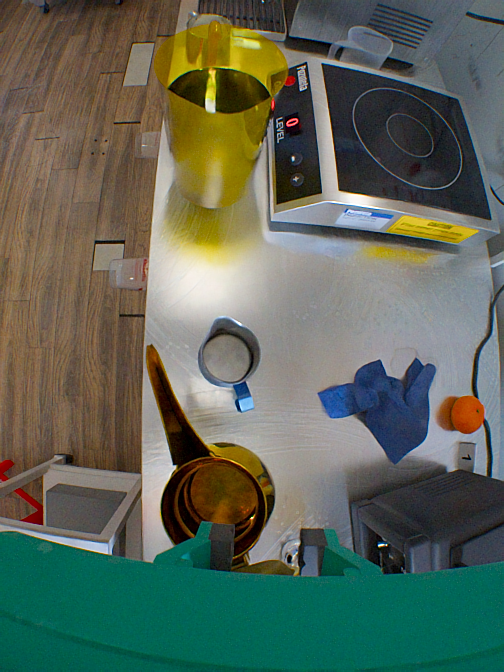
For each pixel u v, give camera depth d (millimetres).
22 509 1236
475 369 595
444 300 608
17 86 1425
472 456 554
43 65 1450
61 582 82
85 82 1453
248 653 64
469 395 565
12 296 1321
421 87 541
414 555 356
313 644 66
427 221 522
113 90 1458
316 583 90
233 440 550
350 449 564
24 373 1298
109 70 1471
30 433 1273
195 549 121
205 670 60
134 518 1067
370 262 601
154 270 568
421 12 499
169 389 177
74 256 1359
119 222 1389
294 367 570
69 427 1290
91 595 79
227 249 581
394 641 64
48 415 1287
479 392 596
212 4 645
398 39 589
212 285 573
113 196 1399
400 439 570
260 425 556
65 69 1455
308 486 552
